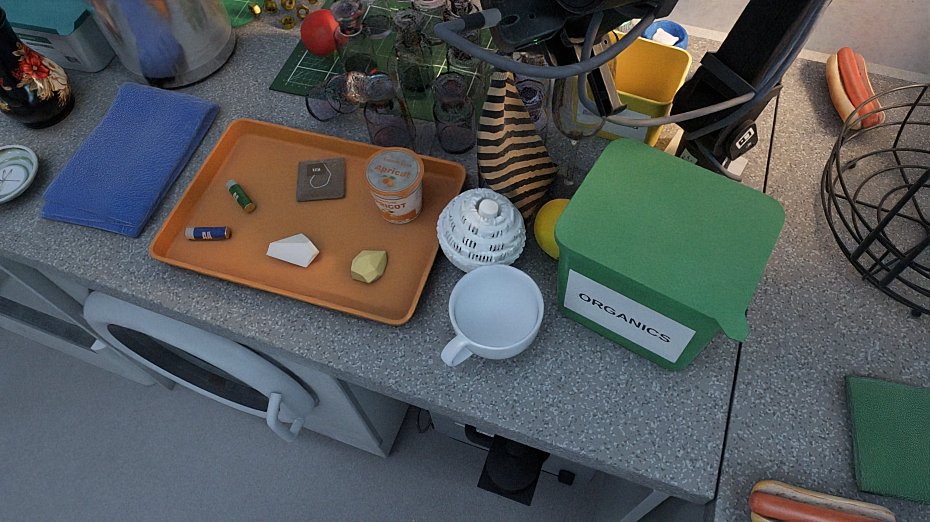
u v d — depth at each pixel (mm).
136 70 838
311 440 1513
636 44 751
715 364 623
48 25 811
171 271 709
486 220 631
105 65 891
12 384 1622
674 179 559
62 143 821
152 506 1448
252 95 850
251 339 667
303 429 1528
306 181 757
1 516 1448
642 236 529
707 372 619
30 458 1518
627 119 520
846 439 579
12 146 791
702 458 577
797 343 631
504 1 398
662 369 623
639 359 630
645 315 554
